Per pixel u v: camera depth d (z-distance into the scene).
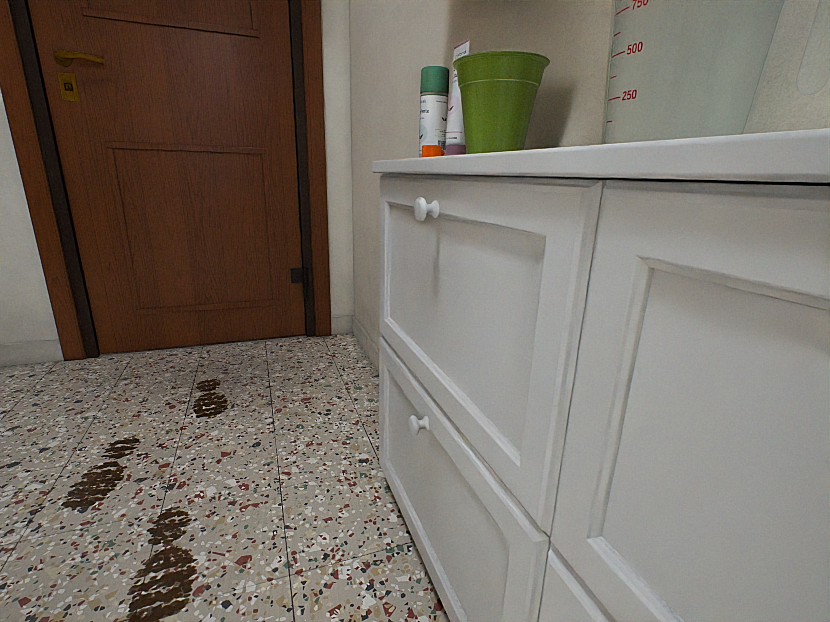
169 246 1.691
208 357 1.736
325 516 0.950
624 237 0.301
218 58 1.570
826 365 0.207
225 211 1.723
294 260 1.869
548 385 0.396
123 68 1.487
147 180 1.604
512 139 0.533
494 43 0.743
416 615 0.742
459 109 0.658
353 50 1.650
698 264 0.252
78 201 1.551
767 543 0.238
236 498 0.995
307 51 1.640
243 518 0.939
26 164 1.456
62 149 1.494
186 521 0.924
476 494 0.556
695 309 0.267
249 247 1.792
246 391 1.478
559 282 0.370
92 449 1.154
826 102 0.328
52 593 0.763
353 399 1.444
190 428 1.258
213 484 1.037
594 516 0.357
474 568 0.602
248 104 1.644
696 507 0.277
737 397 0.247
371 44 1.423
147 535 0.889
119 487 1.020
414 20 1.067
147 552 0.849
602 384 0.332
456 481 0.637
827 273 0.196
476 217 0.497
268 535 0.897
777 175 0.201
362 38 1.519
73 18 1.407
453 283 0.593
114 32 1.452
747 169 0.213
